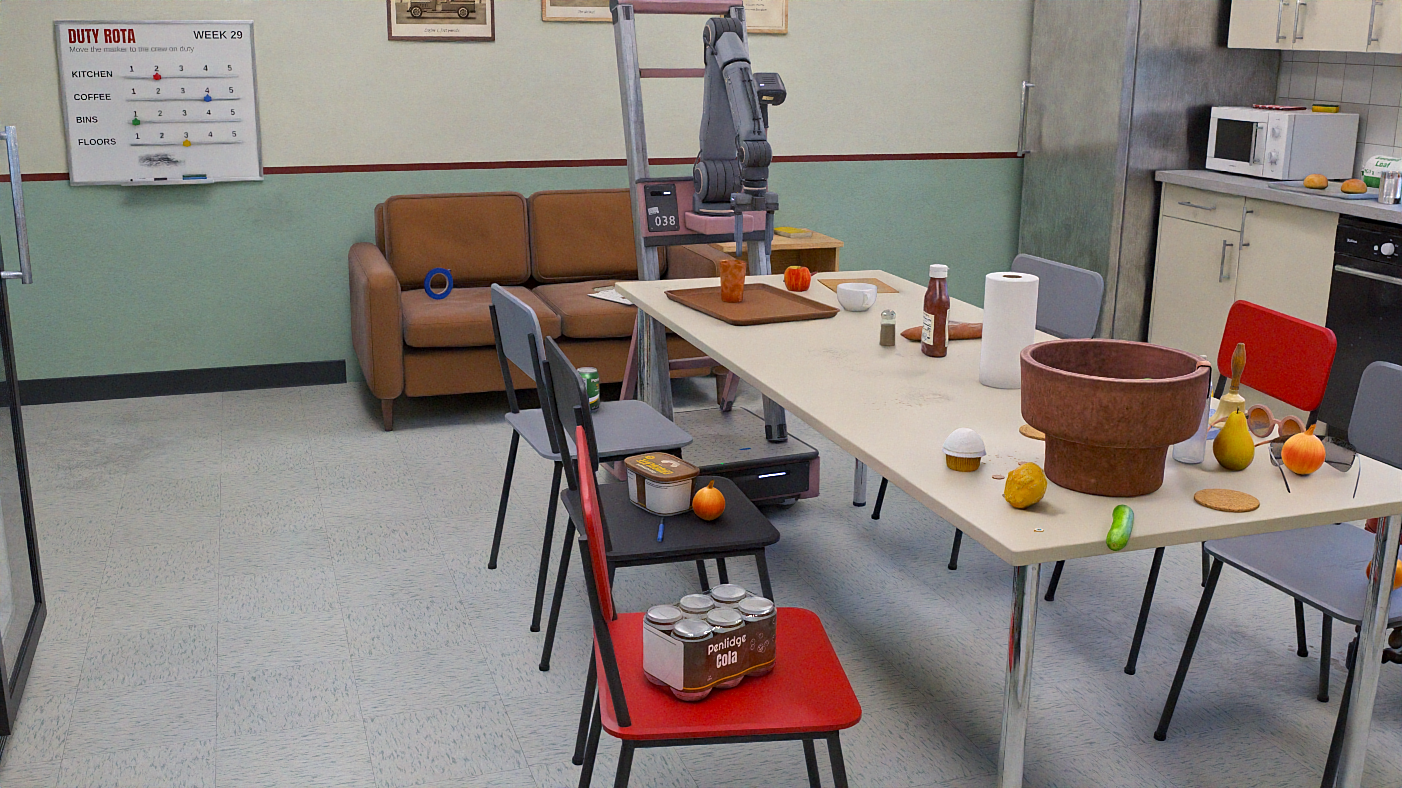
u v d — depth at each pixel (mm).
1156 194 5740
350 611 3480
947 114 6301
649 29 5753
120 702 2987
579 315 5091
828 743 2070
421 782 2694
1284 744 2867
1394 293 4547
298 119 5389
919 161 6315
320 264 5558
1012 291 2760
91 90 5103
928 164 6333
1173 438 2102
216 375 5528
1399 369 2759
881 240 6353
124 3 5080
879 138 6220
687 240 4153
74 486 4387
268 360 5586
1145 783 2716
